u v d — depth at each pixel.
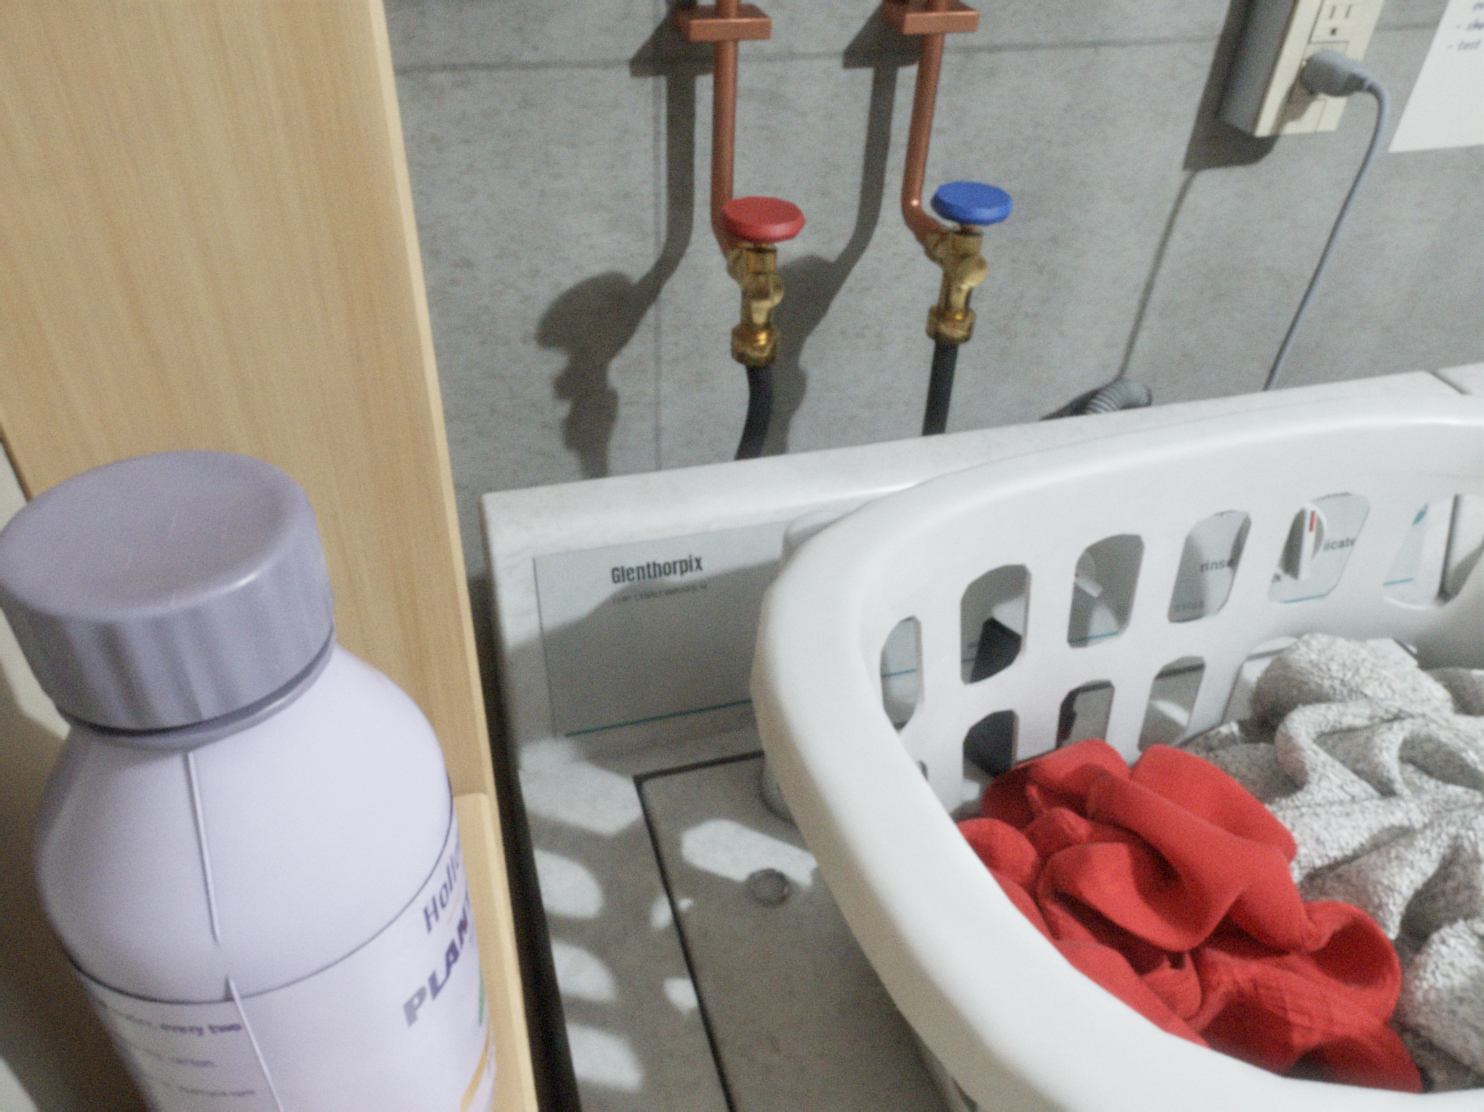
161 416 0.206
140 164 0.180
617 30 0.711
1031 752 0.606
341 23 0.176
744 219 0.675
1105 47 0.814
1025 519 0.520
